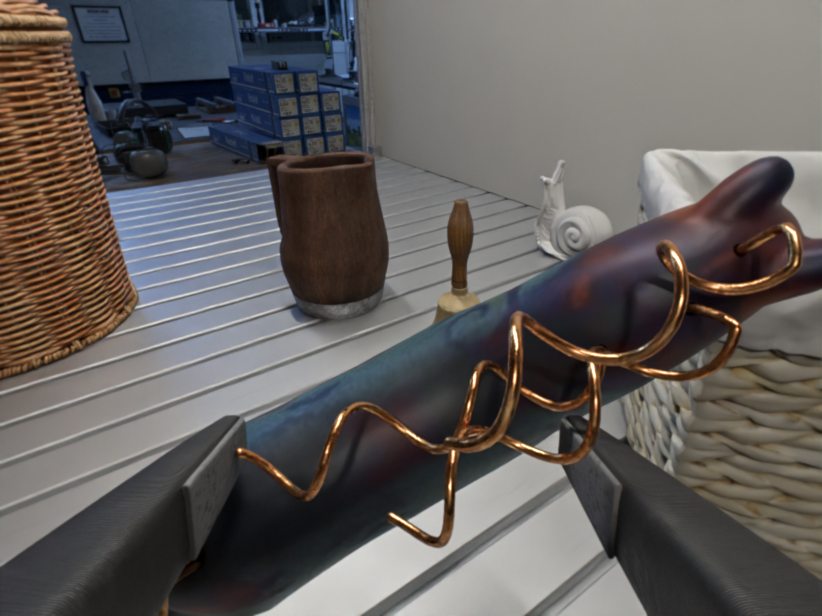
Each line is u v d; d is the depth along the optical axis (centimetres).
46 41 44.9
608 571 31.0
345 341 54.9
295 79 178.1
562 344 8.6
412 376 12.8
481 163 101.8
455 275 48.9
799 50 54.8
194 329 56.9
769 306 20.0
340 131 194.8
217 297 63.7
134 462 40.5
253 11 570.7
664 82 67.3
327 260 53.1
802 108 56.0
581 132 80.1
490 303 13.3
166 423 43.3
